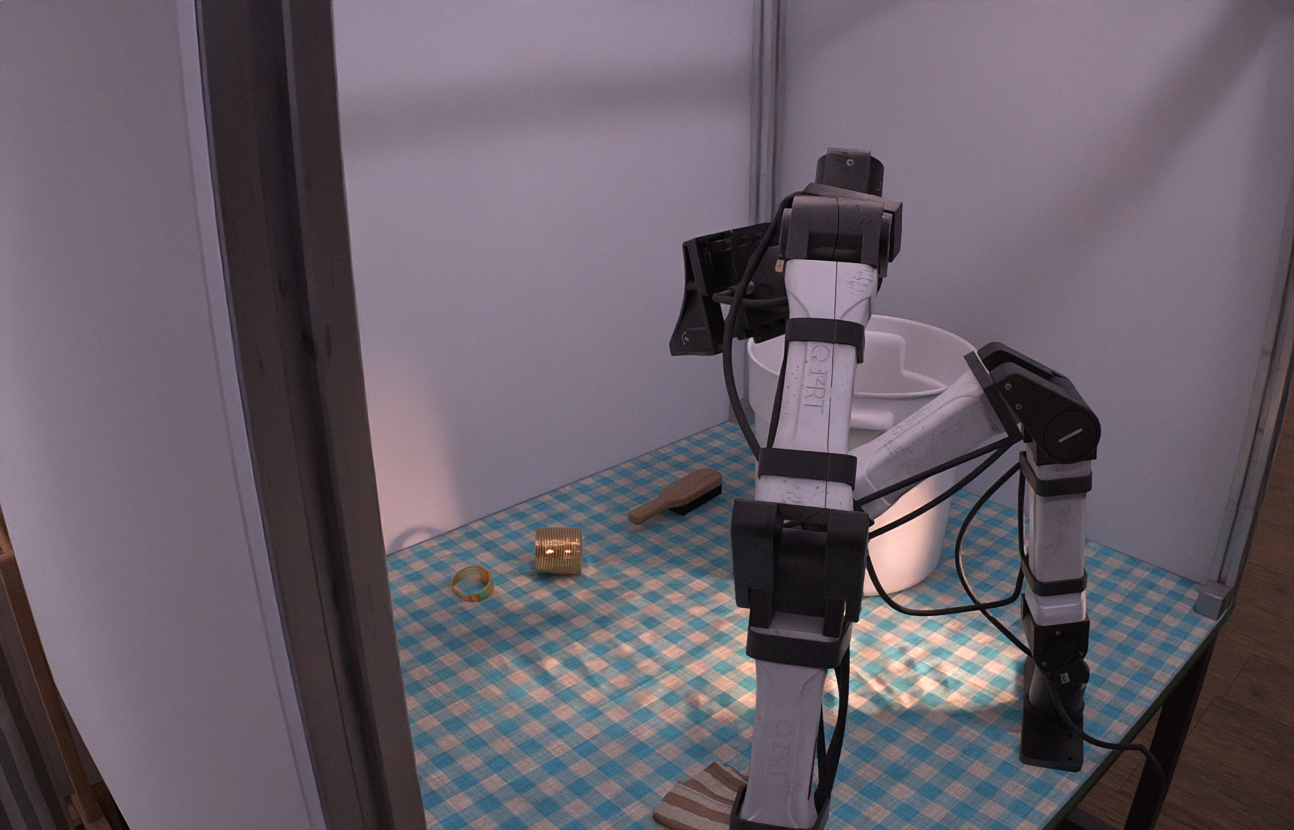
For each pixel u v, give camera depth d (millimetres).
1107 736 1098
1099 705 1150
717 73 1660
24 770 1514
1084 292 1415
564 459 1670
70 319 434
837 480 682
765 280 865
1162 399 1364
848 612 724
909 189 1592
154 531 401
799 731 746
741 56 1686
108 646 625
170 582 403
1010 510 1598
